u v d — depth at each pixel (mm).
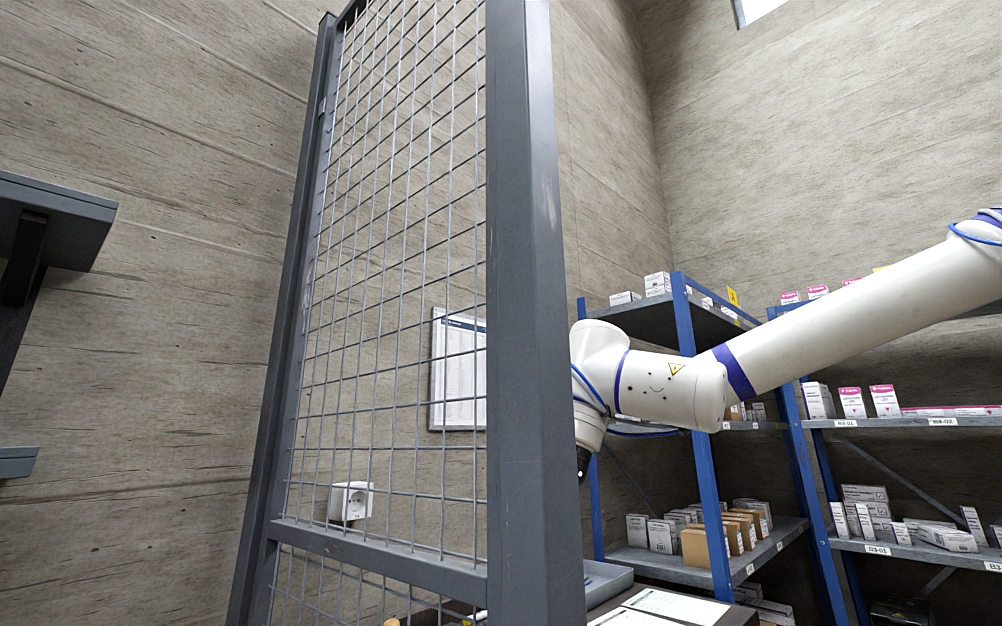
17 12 712
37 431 622
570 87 2150
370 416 988
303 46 1077
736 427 1463
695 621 957
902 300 611
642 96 2952
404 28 1361
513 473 366
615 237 2141
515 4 513
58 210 512
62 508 624
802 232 2227
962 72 1956
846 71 2256
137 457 688
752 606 1632
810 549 1878
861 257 2041
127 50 805
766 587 2020
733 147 2568
